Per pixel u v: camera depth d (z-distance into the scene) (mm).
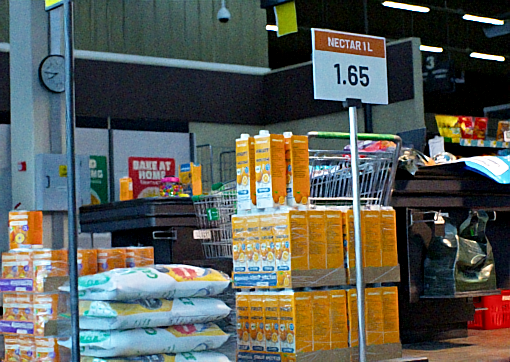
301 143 3509
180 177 7826
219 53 16228
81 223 7914
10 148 10801
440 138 8688
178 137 12034
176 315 3046
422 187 5636
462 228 5740
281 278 3337
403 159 5580
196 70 15841
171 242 7176
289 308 3318
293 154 3489
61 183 10367
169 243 7474
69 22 2861
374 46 3510
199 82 15859
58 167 10359
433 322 6020
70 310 2819
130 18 15325
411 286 5565
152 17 15551
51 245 10402
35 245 3367
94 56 14871
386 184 5334
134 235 7806
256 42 16637
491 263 5628
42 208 10245
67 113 2845
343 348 3408
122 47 15212
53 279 3208
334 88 3391
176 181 7672
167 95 15505
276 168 3440
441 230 5728
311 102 15738
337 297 3412
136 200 7241
